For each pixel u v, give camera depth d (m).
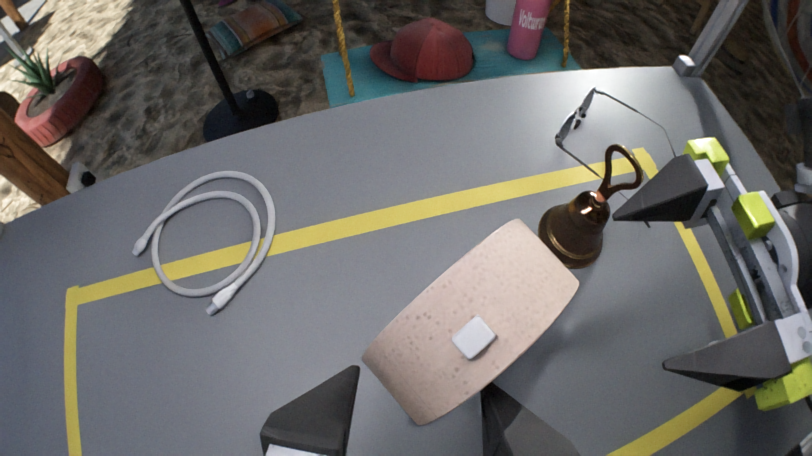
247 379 0.322
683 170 0.179
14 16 2.069
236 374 0.324
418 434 0.302
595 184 0.409
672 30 1.755
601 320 0.341
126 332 0.338
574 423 0.300
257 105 1.390
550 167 0.419
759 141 1.381
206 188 0.414
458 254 0.374
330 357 0.332
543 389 0.315
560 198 0.401
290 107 1.417
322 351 0.334
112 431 0.291
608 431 0.294
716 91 1.523
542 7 0.663
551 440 0.119
